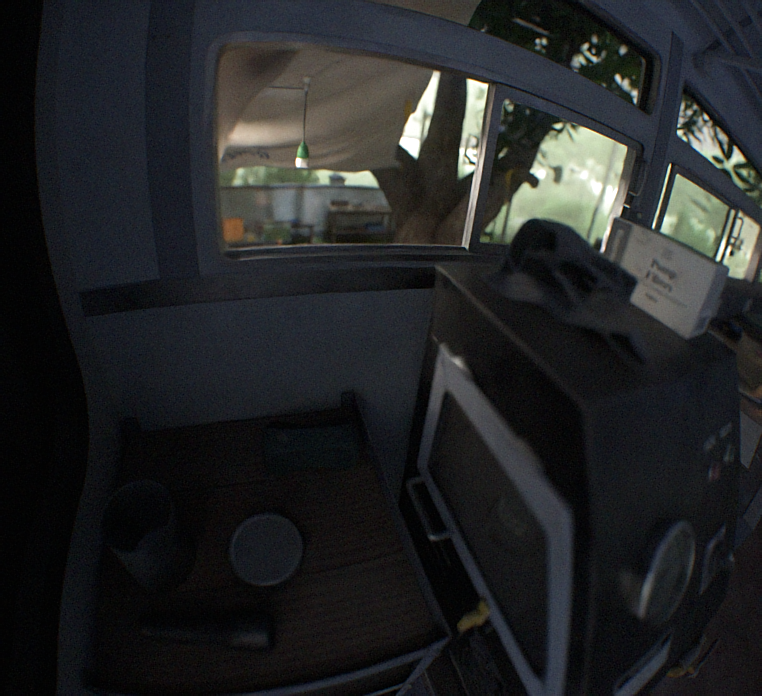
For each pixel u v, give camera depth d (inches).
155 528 15.33
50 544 9.26
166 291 17.26
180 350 19.46
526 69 17.85
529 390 10.20
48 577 8.26
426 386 17.34
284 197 261.95
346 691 17.13
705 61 19.46
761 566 40.22
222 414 22.86
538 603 12.81
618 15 16.87
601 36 94.23
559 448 9.10
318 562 16.12
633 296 15.04
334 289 21.17
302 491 19.49
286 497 18.97
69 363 13.67
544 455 9.70
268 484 19.46
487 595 12.36
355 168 97.09
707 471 10.42
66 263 13.58
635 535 8.50
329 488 19.96
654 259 13.68
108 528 11.95
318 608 14.18
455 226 139.58
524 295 12.90
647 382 9.31
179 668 10.28
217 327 19.72
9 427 10.30
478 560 13.20
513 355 10.81
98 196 13.39
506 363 11.19
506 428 11.07
